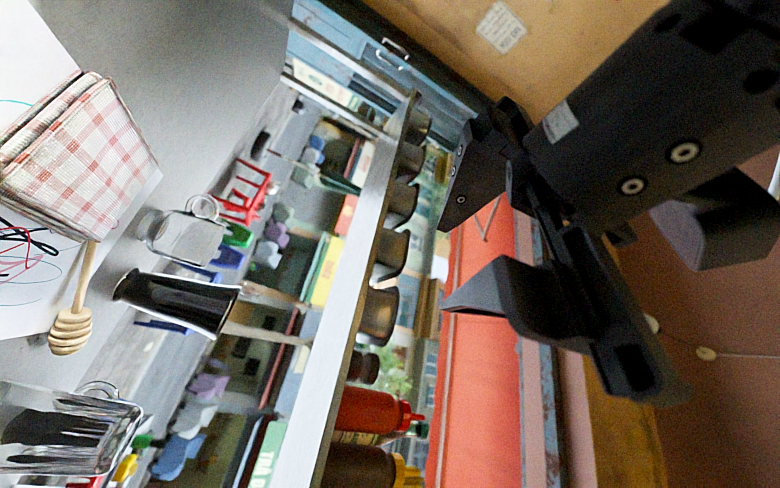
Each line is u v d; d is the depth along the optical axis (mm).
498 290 91
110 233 287
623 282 84
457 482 1705
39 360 258
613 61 83
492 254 2276
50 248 217
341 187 4205
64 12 154
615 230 99
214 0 288
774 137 65
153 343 2999
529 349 1515
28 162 152
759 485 1040
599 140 83
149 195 333
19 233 185
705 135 68
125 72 217
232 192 3592
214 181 2721
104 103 188
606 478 1066
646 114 73
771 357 1139
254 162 4083
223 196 3263
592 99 85
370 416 368
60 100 163
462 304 123
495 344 1901
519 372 1543
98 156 202
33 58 148
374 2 1610
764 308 1215
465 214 190
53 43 155
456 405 1961
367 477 336
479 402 1818
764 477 1037
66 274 247
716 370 1274
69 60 168
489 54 1739
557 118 96
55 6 148
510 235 2216
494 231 2378
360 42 1631
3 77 138
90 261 258
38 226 197
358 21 1595
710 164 73
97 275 296
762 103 60
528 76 1810
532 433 1322
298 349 9789
